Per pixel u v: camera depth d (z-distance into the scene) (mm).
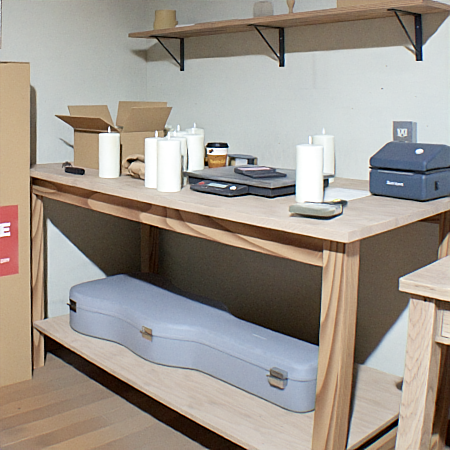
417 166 1559
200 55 2698
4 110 2312
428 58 1846
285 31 2322
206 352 1924
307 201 1480
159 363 2004
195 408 1696
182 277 2741
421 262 1829
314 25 2213
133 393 2201
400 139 1871
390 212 1437
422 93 1860
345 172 2085
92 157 2412
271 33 2377
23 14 2618
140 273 2595
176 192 1826
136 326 2092
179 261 2761
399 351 1861
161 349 2002
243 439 1509
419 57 1866
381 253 1950
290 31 2302
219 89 2598
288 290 2257
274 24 2220
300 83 2258
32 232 2444
